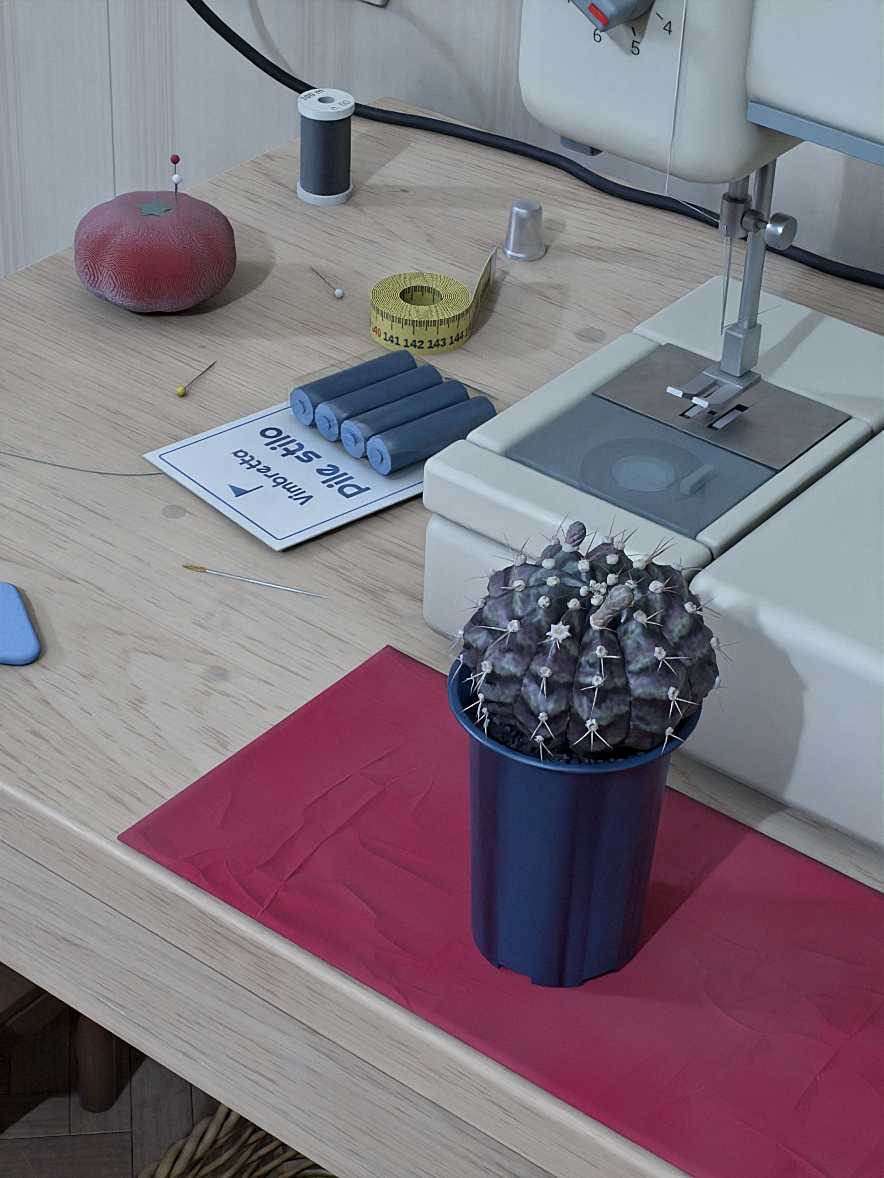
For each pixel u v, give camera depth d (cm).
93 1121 166.9
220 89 132.7
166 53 134.1
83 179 142.7
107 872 77.6
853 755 75.7
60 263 107.8
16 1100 168.2
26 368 100.4
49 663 84.5
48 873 87.1
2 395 98.6
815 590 76.6
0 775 79.6
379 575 89.5
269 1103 84.7
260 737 81.4
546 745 67.1
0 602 86.4
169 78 134.7
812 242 113.4
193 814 78.2
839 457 83.4
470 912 75.0
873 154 70.3
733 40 71.5
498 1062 70.1
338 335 103.6
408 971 72.9
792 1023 71.8
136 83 136.5
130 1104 168.3
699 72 72.3
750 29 71.4
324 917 74.6
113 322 103.7
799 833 78.9
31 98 142.4
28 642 84.6
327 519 91.6
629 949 73.1
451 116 123.5
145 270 101.6
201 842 77.1
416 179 115.8
